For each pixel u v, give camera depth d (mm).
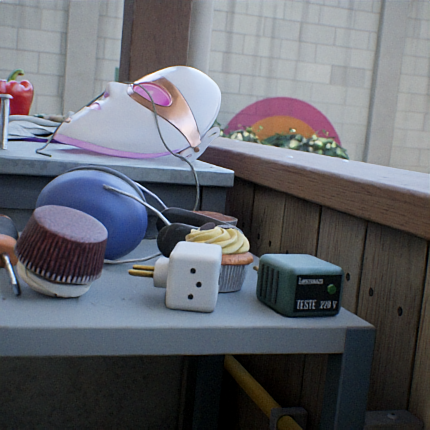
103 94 982
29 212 825
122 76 1804
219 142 1196
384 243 630
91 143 917
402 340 597
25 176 807
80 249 512
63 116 1456
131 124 921
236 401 962
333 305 545
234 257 586
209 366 850
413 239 588
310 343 522
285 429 724
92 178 637
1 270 601
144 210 660
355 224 680
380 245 636
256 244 919
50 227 511
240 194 982
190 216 750
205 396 855
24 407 858
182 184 848
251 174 891
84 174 643
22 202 811
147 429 909
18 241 528
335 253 715
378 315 634
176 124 926
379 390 627
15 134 1054
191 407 906
